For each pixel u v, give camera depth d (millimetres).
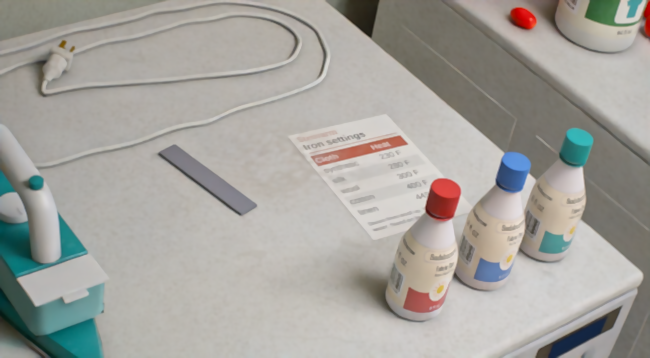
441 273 1194
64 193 1295
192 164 1362
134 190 1318
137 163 1354
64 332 1111
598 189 1634
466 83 1790
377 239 1322
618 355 1687
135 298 1194
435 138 1484
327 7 1679
